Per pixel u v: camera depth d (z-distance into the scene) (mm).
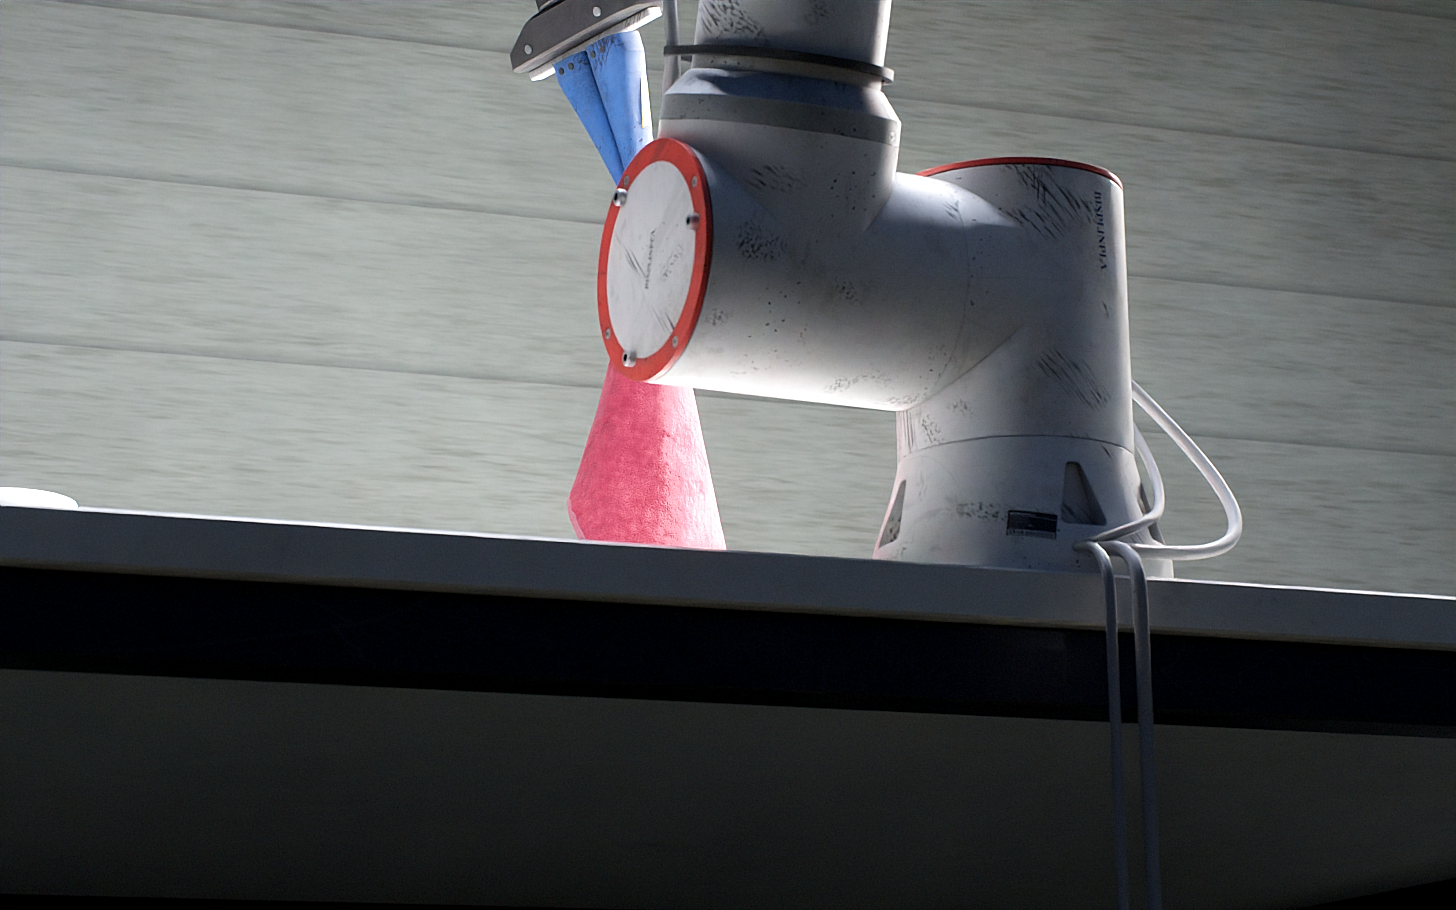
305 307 2909
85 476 2808
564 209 3016
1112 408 1660
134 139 2888
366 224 2946
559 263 3003
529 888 2640
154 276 2868
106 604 1432
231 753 1938
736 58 1607
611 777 2055
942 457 1647
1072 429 1642
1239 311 3243
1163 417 1742
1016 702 1578
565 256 3006
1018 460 1631
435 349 2943
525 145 3017
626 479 1985
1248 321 3244
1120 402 1668
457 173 2987
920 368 1639
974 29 3208
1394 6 3387
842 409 3070
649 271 1619
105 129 2881
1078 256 1665
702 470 2019
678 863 2493
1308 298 3274
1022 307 1647
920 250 1623
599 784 2083
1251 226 3269
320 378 2900
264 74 2944
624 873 2550
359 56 2979
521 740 1907
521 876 2559
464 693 1750
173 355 2858
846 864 2515
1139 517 1643
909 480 1661
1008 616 1574
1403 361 3297
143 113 2896
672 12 1641
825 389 1638
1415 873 2629
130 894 2639
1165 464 3177
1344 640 1639
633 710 1811
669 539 1976
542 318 2985
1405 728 1666
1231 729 1906
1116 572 1616
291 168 2933
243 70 2937
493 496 2932
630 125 2051
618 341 1644
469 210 2983
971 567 1573
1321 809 2249
